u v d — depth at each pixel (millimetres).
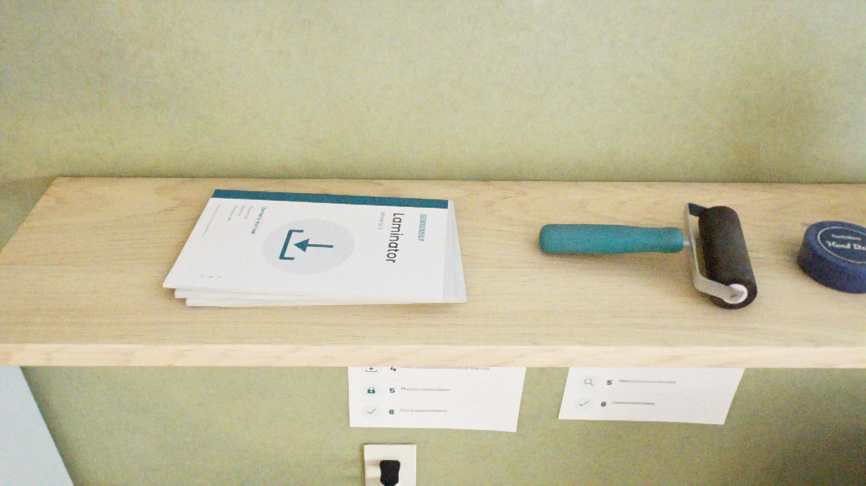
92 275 587
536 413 932
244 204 650
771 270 610
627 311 565
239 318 550
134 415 923
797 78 660
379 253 597
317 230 621
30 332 533
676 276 601
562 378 894
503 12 620
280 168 709
